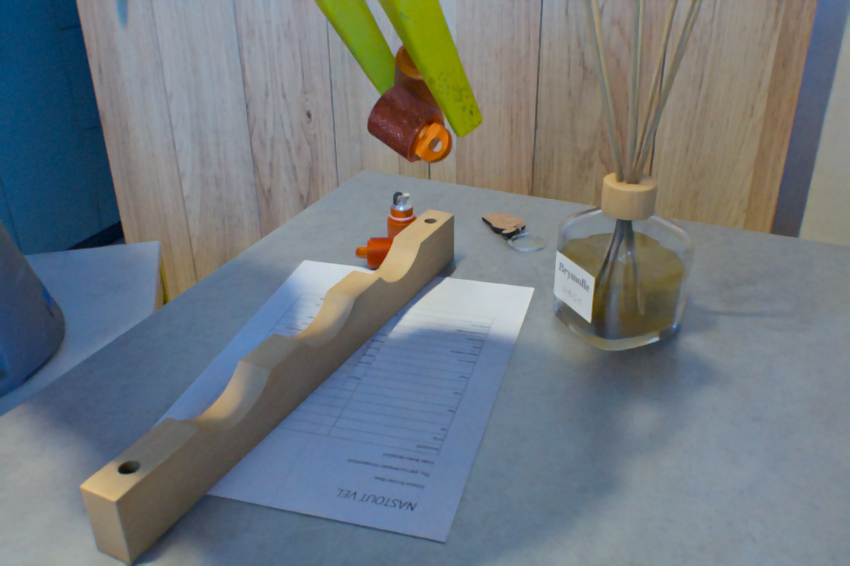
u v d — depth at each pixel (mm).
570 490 391
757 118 836
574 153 934
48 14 2103
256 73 1068
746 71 821
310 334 470
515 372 477
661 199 915
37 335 707
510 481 397
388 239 584
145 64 1139
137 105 1178
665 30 451
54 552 360
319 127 1064
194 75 1112
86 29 1156
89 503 346
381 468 404
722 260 598
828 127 859
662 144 888
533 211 679
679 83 853
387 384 466
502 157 974
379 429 431
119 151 1233
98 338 747
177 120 1159
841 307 538
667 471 402
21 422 441
